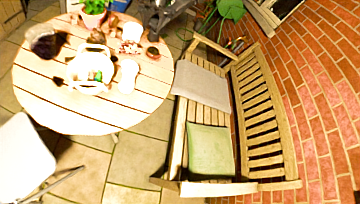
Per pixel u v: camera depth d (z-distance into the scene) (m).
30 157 0.379
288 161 0.541
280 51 0.862
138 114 0.454
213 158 0.711
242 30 1.428
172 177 0.660
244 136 0.881
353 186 0.227
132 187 0.889
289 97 0.715
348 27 0.362
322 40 0.531
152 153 1.089
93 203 0.705
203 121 0.941
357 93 0.318
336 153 0.352
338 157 0.336
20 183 0.302
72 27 0.491
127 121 0.425
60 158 0.747
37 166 0.380
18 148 0.361
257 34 1.163
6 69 0.733
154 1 0.402
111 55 0.517
